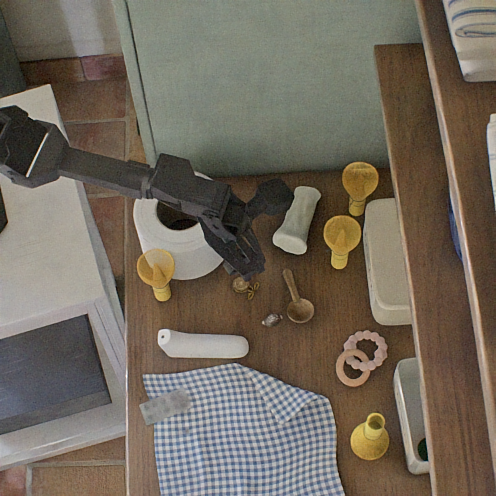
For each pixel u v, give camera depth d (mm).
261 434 1544
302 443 1535
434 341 1181
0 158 1398
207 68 1492
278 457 1525
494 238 884
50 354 2314
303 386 1579
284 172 1772
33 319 1686
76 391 2270
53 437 2322
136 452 1536
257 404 1567
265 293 1657
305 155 1725
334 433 1540
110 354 1915
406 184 1283
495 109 950
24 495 2405
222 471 1516
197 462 1523
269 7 1373
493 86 963
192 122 1617
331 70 1512
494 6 898
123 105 2948
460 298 1206
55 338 2333
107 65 2936
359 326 1624
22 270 1719
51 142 1435
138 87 1530
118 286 2670
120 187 1406
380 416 1440
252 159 1728
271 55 1472
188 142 1669
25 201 1784
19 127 1430
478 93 959
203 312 1645
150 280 1611
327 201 1735
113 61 2921
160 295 1636
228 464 1522
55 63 2908
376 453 1500
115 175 1414
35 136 1443
